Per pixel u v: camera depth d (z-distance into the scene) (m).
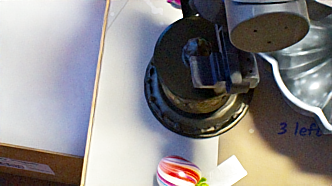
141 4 0.969
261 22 0.638
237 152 0.903
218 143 0.908
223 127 0.906
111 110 0.927
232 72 0.736
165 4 0.968
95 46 1.580
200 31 0.855
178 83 0.837
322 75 0.919
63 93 1.551
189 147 0.909
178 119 0.903
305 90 0.915
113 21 0.964
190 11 0.857
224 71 0.749
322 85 0.918
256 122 0.914
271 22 0.639
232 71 0.737
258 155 0.901
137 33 0.957
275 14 0.629
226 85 0.746
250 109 0.919
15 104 1.549
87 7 1.609
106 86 0.937
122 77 0.940
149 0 0.971
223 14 0.740
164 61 0.846
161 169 0.863
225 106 0.904
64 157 1.429
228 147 0.906
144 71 0.941
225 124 0.903
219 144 0.907
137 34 0.957
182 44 0.851
